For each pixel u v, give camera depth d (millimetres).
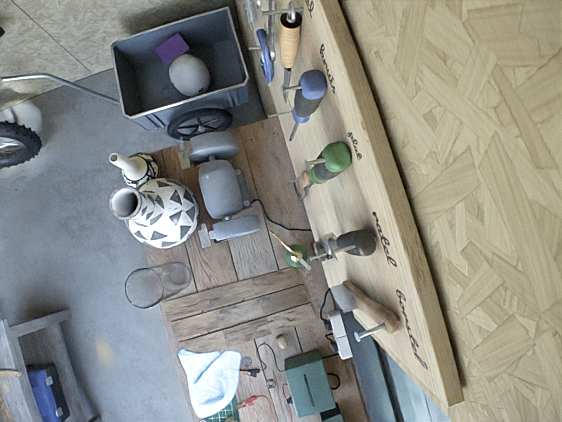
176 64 1751
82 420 1797
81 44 1855
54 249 2061
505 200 163
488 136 162
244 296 1139
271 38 549
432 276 282
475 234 199
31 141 1828
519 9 116
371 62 280
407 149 262
